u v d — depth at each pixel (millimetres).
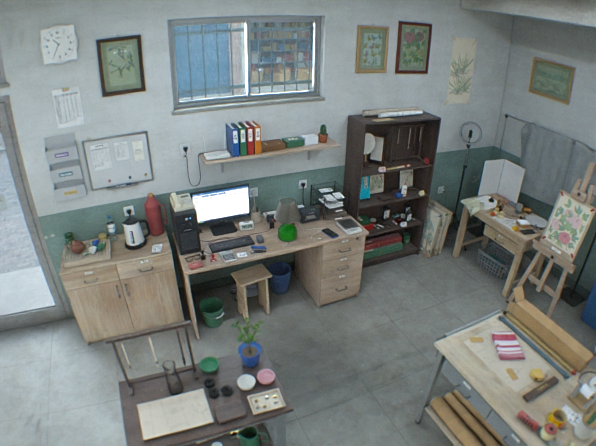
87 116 2787
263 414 1900
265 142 3394
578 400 1776
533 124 3885
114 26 2571
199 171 3372
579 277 3658
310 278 3814
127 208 3244
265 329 3490
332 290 3690
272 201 3798
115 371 2979
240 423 1847
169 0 2642
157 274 3146
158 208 3219
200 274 3847
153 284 3172
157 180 3255
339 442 2517
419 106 3974
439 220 4272
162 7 2646
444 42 3733
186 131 3168
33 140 2680
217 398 1976
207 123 3209
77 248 2915
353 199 3905
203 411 1897
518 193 4068
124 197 3200
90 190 3051
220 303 3542
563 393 1845
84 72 2631
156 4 2618
